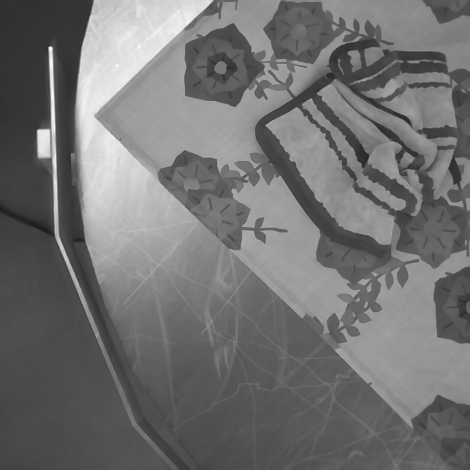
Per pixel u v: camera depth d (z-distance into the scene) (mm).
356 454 617
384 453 617
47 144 628
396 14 679
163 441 629
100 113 663
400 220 648
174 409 622
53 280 1404
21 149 1445
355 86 642
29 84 1467
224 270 642
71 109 1459
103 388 1372
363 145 655
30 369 1377
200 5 681
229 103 665
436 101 650
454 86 668
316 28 677
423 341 632
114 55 673
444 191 646
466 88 668
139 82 668
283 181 654
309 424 621
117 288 639
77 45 1480
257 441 618
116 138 660
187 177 654
